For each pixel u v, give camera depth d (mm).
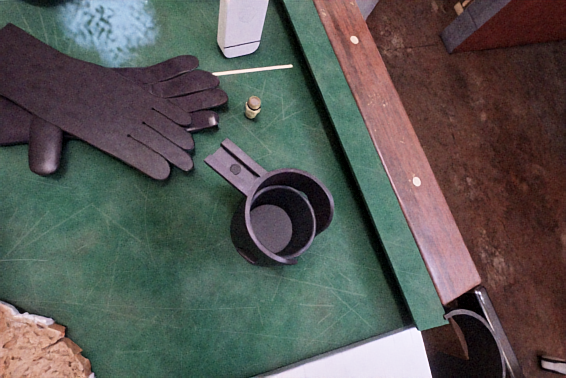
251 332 333
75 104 310
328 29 440
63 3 358
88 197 314
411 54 1722
